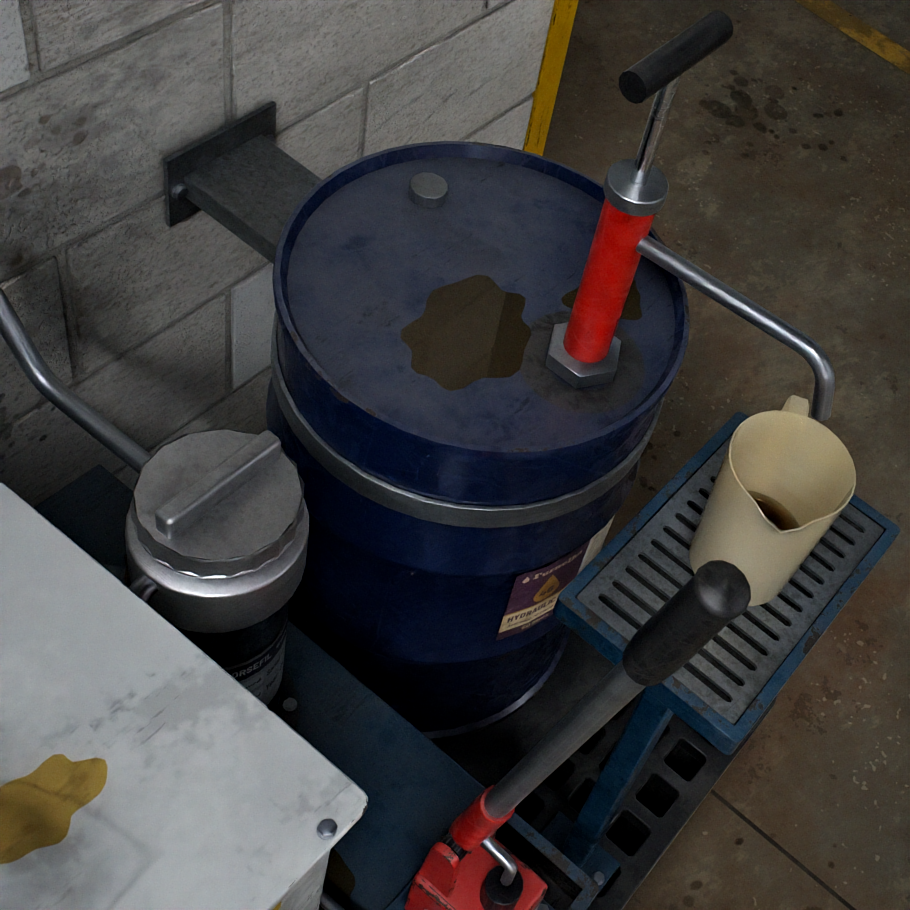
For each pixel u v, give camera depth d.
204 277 1.510
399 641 1.399
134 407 1.558
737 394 2.191
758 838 1.740
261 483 0.977
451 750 1.577
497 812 1.004
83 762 0.836
